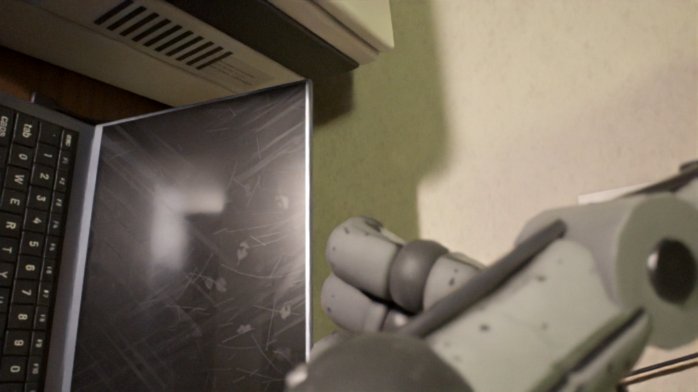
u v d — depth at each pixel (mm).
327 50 459
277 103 396
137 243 404
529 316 51
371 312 107
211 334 360
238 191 385
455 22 523
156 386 363
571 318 50
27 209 394
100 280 406
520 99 472
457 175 494
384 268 94
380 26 453
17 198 389
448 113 510
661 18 417
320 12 405
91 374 384
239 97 410
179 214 398
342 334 122
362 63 487
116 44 420
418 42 543
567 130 444
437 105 518
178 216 398
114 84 486
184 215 396
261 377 339
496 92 486
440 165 505
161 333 374
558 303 51
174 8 382
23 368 370
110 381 377
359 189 553
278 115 392
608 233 52
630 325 50
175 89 508
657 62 413
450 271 86
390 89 553
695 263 54
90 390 381
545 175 448
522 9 485
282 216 367
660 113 406
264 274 359
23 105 407
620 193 409
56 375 390
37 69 434
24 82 423
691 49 401
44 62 441
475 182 482
